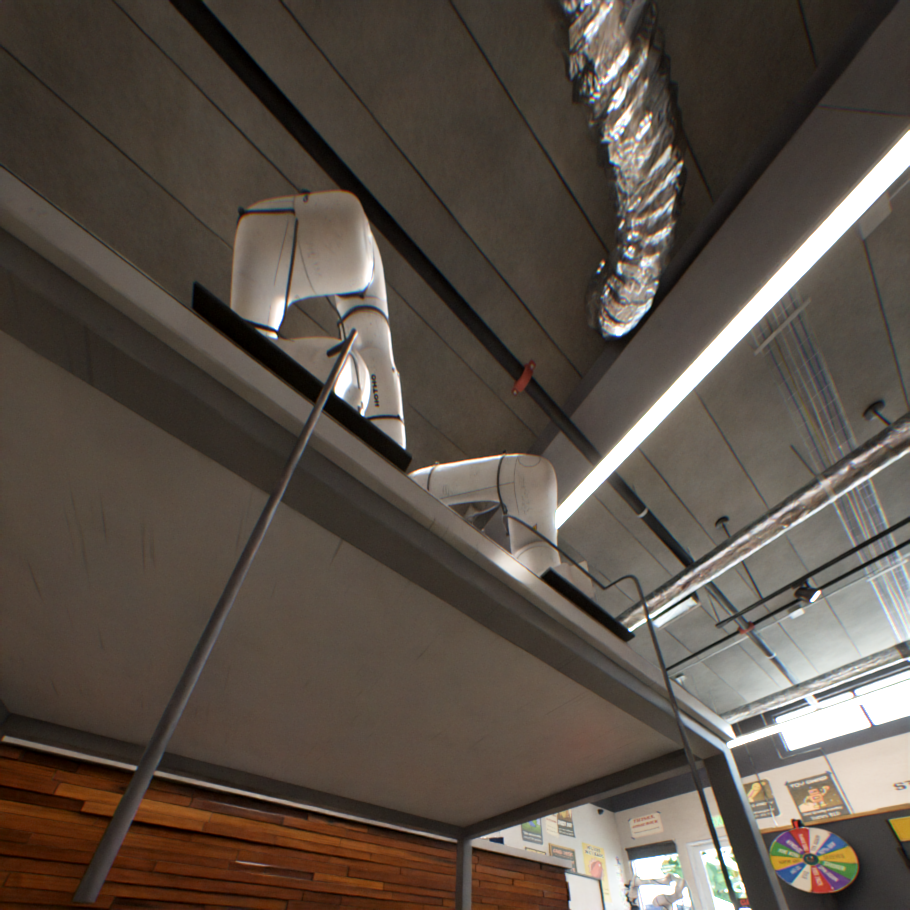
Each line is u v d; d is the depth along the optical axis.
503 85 1.676
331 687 0.552
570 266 2.104
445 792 0.901
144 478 0.310
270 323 0.491
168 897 0.897
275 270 0.487
